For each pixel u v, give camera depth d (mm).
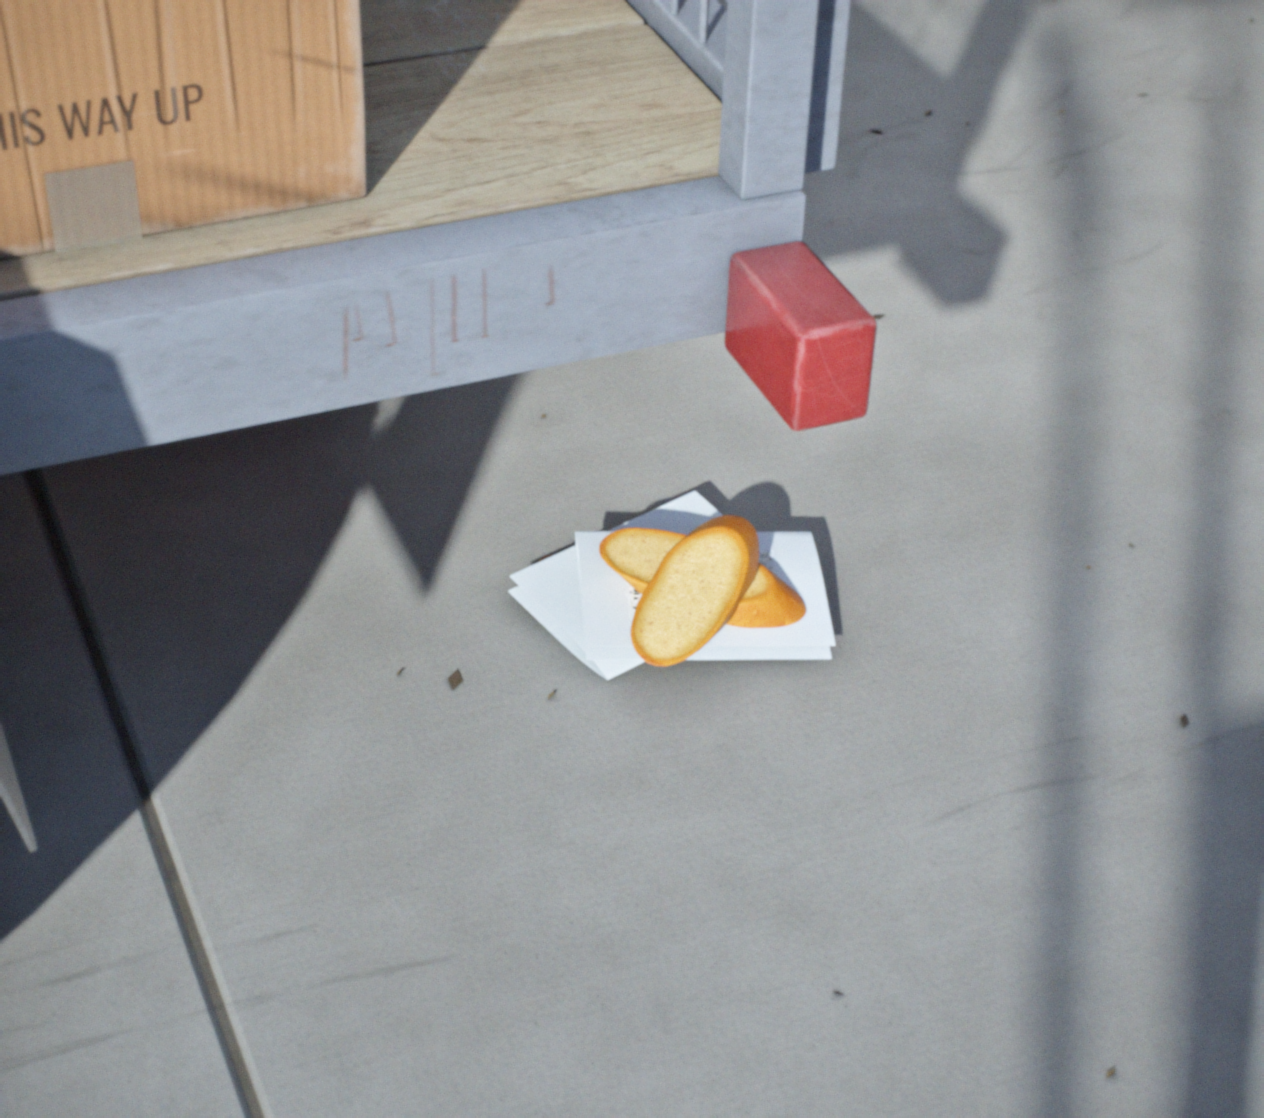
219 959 1457
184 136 1262
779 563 1741
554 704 1656
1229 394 1993
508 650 1702
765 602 1688
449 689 1666
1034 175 2296
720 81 1446
